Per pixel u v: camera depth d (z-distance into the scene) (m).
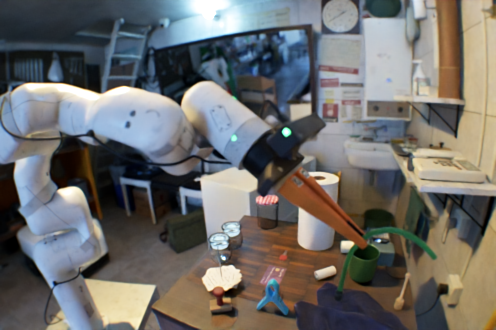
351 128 1.974
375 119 1.836
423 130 1.281
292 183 0.308
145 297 0.698
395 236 0.798
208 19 2.224
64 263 0.457
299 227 0.802
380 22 1.487
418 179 0.596
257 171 0.324
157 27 2.472
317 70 1.969
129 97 0.286
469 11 0.586
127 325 0.577
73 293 0.473
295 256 0.745
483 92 0.560
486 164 0.556
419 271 1.064
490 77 0.520
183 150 0.312
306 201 0.307
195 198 2.797
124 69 2.788
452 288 0.592
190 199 2.832
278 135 0.261
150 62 2.613
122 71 2.809
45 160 0.441
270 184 0.288
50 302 1.200
